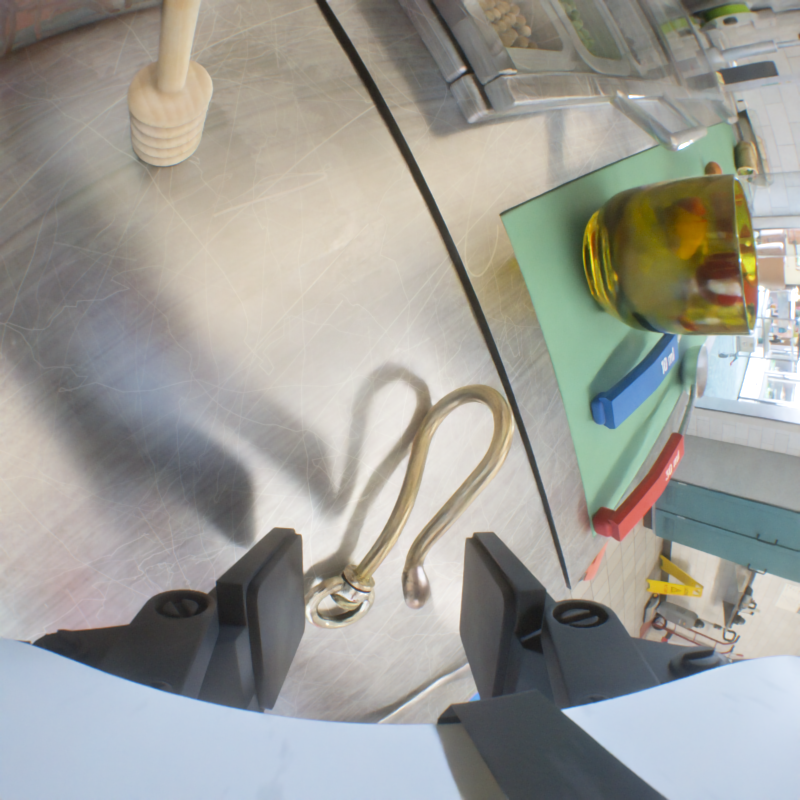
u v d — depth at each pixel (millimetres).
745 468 1778
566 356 181
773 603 2054
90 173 73
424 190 131
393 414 132
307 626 125
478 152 139
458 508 107
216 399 102
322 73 101
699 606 2945
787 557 1455
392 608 144
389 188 121
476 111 126
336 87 105
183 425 98
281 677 68
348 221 115
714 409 2012
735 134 539
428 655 160
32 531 75
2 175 59
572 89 132
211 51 82
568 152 171
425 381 138
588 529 221
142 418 91
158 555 96
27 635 72
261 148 97
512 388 162
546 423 179
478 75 116
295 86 98
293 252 108
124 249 83
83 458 83
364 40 106
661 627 3403
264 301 105
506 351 158
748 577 2104
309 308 113
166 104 61
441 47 114
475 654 73
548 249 166
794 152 874
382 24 108
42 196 67
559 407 183
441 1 99
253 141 95
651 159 232
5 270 65
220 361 101
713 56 371
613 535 214
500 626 59
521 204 156
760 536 1610
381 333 126
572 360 185
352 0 100
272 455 112
